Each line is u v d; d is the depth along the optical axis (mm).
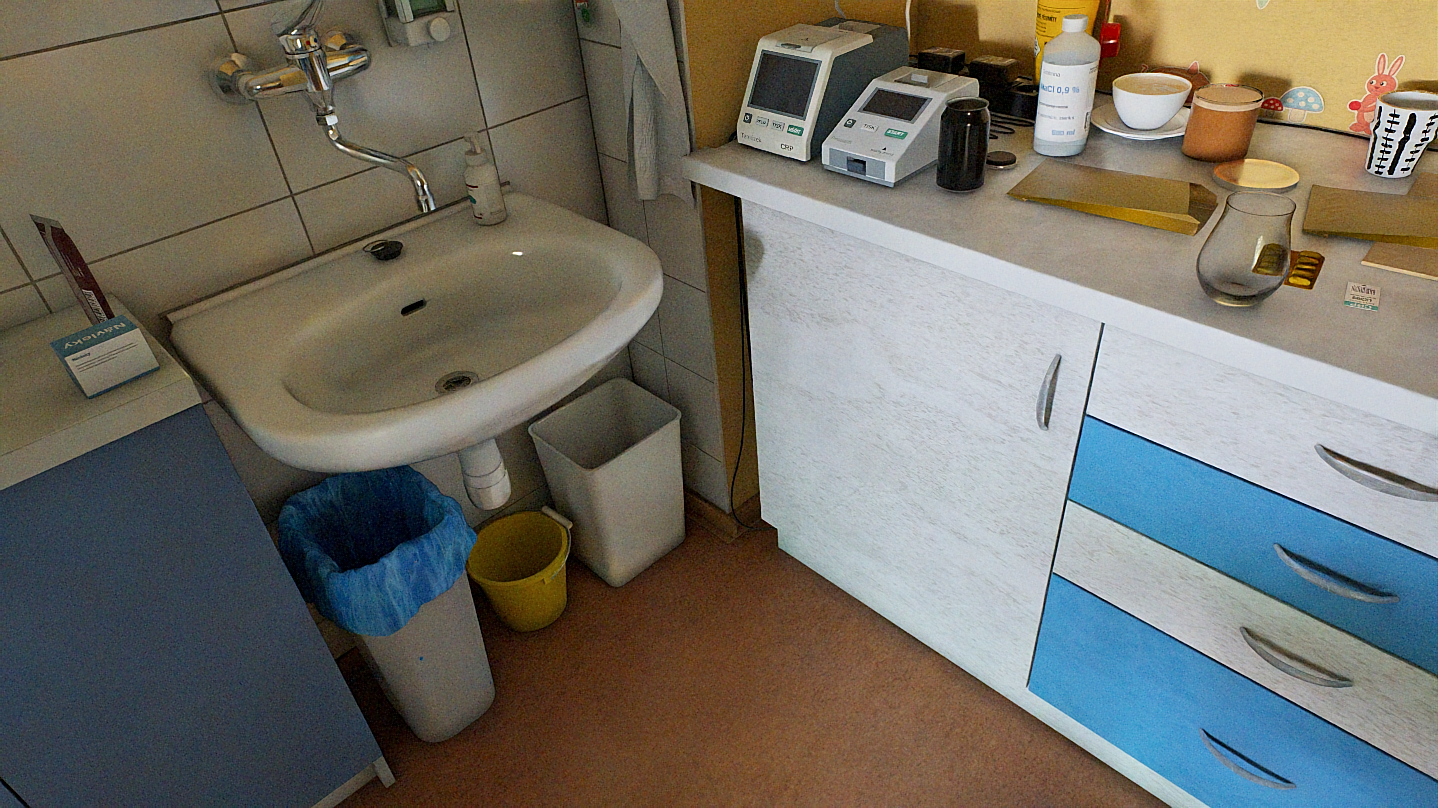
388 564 1312
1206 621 1140
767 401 1618
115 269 1193
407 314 1342
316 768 1380
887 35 1398
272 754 1312
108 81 1111
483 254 1374
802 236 1352
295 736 1328
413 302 1335
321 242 1369
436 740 1586
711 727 1578
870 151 1279
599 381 1896
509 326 1452
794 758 1519
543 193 1615
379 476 1524
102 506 1014
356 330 1281
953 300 1196
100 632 1068
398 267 1336
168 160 1187
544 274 1412
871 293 1301
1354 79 1282
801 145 1361
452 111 1434
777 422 1626
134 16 1104
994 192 1246
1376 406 858
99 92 1109
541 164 1588
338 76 1210
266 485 1460
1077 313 1046
